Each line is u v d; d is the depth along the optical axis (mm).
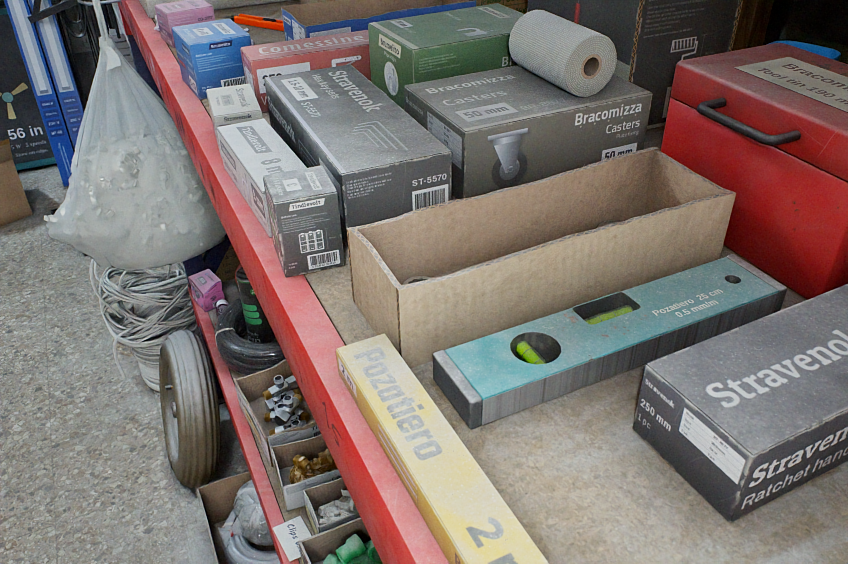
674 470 399
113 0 1432
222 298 1913
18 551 1799
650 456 407
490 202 539
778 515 373
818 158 485
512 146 643
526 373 433
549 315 479
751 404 369
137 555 1782
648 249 518
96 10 1415
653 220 505
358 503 453
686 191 565
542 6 856
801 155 496
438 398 449
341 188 566
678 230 522
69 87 3275
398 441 391
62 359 2404
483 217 544
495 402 422
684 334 472
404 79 762
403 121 642
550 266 483
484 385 425
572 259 489
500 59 777
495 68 780
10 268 2873
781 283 542
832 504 378
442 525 348
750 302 488
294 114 661
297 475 1402
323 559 1279
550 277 488
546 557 356
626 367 462
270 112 760
